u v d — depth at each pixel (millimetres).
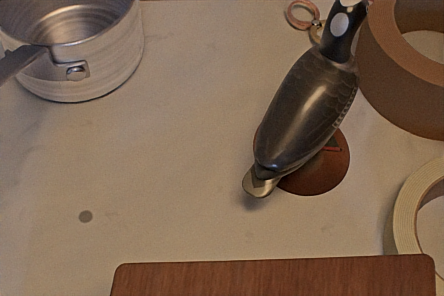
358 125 421
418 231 382
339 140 401
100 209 386
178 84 435
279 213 387
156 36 456
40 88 414
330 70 357
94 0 463
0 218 382
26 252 371
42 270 366
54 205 387
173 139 412
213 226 382
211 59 446
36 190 392
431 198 390
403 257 289
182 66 443
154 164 403
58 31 455
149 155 406
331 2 477
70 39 451
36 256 370
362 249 376
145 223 382
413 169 404
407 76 383
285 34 459
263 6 473
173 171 401
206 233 380
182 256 372
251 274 306
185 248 375
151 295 315
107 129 415
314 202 391
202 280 311
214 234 379
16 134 412
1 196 389
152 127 417
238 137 414
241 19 466
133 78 437
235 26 462
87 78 406
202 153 407
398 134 418
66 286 361
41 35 453
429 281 280
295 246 376
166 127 417
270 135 356
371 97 424
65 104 425
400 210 361
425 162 407
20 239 375
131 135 413
